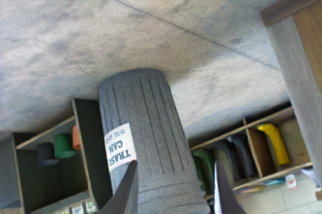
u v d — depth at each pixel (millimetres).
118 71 2742
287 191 4304
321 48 2273
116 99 2728
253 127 4283
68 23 2140
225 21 2482
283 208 4307
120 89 2733
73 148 3123
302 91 2301
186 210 2492
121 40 2405
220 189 209
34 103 2882
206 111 3857
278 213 4329
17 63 2371
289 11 2374
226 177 216
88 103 3028
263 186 4441
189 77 3087
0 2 1880
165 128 2666
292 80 2336
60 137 3122
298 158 4282
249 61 3076
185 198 2538
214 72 3109
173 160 2599
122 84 2737
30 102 2854
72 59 2470
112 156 2678
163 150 2602
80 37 2281
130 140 2617
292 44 2358
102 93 2819
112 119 2721
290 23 2376
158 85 2777
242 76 3302
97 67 2628
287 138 4362
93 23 2191
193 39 2588
